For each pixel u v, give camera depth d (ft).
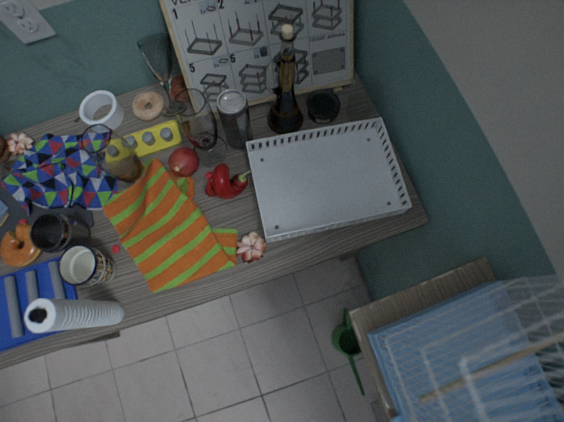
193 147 2.773
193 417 4.534
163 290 2.465
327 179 2.688
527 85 1.369
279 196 2.649
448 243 2.456
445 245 2.507
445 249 2.525
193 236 2.541
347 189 2.667
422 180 2.545
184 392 4.625
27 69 2.318
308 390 4.646
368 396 4.621
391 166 2.653
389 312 1.959
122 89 2.890
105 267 2.296
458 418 1.773
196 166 2.577
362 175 2.699
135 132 2.771
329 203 2.636
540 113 1.354
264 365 4.738
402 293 1.988
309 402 4.602
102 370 4.686
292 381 4.680
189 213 2.539
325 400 4.609
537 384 1.771
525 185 1.564
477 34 1.533
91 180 2.675
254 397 4.617
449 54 1.774
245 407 4.579
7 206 2.618
